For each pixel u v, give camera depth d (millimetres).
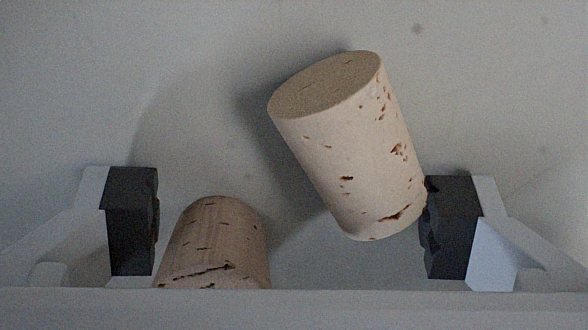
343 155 165
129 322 131
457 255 181
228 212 185
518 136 193
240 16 177
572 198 200
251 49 180
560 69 187
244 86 184
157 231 186
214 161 190
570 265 162
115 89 182
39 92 181
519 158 195
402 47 183
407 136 175
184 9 176
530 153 195
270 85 184
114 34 177
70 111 183
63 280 148
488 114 190
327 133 163
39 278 148
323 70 177
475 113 190
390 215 174
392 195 172
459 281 207
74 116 184
